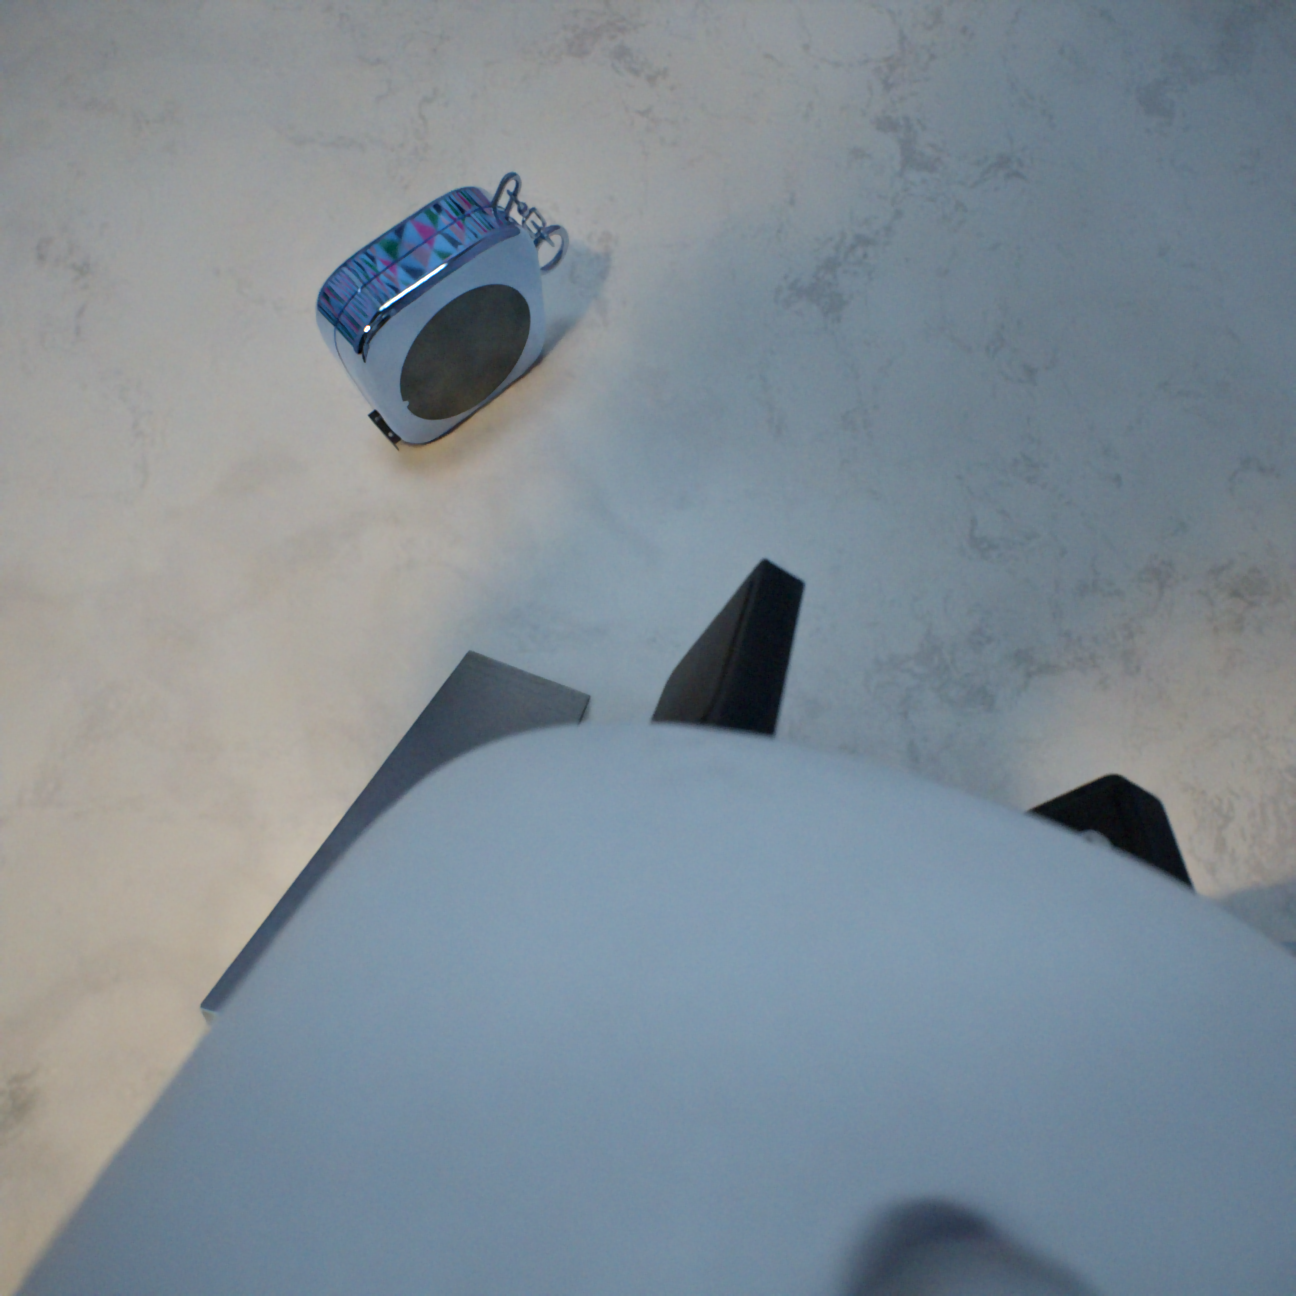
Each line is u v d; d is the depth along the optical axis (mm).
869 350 170
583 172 171
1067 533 167
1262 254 181
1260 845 160
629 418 163
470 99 171
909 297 172
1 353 155
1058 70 185
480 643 154
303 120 167
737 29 179
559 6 177
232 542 153
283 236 163
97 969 140
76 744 145
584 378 163
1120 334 175
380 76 170
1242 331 178
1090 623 164
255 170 165
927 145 179
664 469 162
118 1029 138
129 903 142
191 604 150
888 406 168
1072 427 171
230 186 164
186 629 150
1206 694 164
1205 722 163
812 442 165
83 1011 138
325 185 166
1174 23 190
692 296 168
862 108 179
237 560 152
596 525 159
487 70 173
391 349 119
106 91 165
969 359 171
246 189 164
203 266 161
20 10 167
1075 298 176
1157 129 184
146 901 142
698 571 159
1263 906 158
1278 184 185
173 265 160
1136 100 185
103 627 148
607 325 166
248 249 162
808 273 171
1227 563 169
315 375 159
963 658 161
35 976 139
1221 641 166
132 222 161
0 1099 135
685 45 178
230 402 157
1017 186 179
